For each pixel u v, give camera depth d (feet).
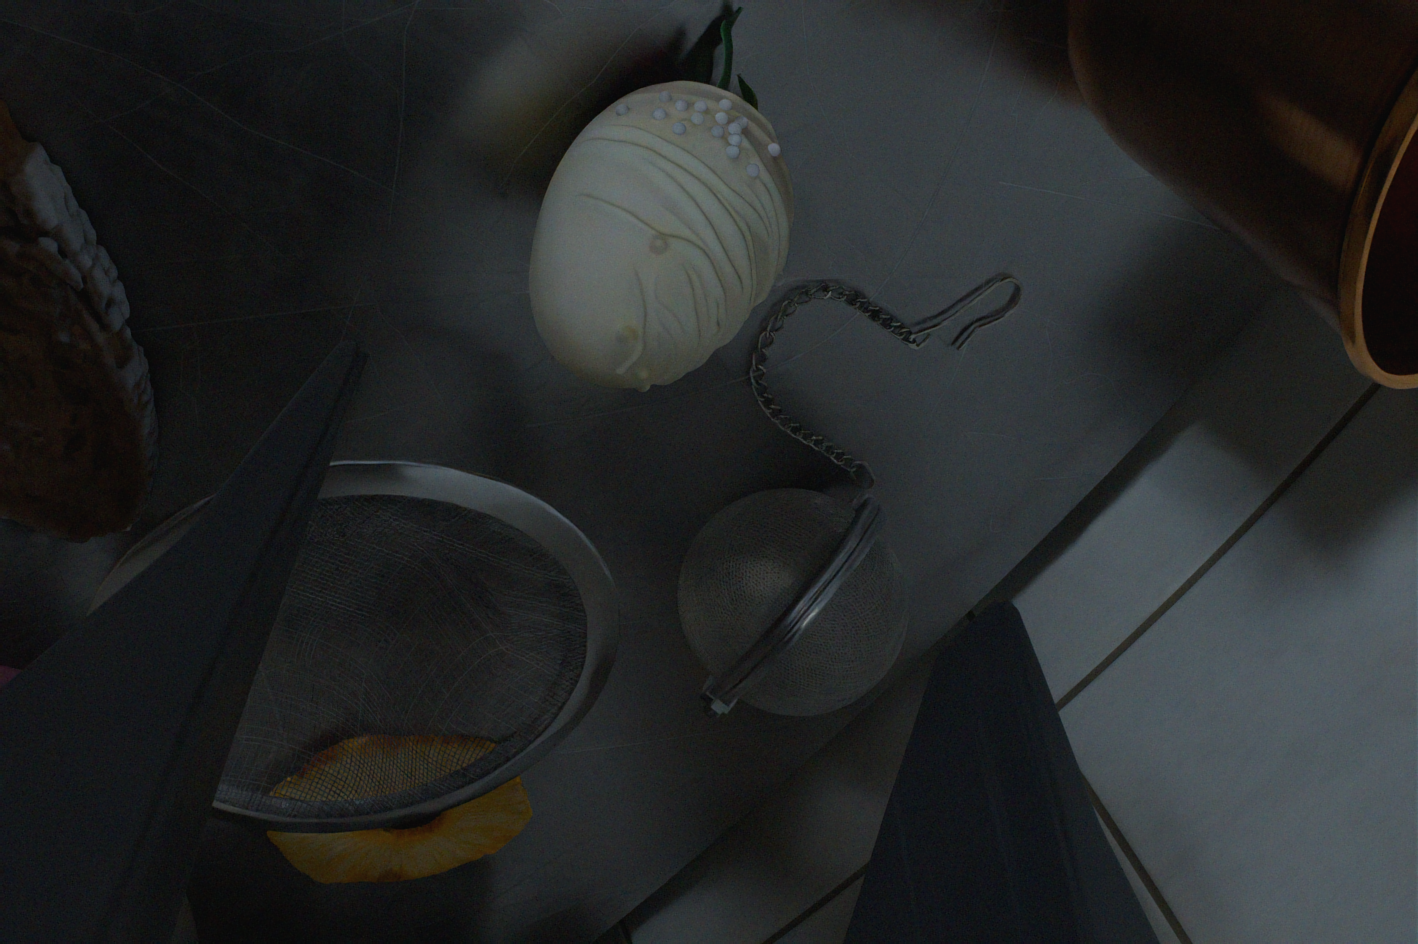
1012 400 0.882
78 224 0.462
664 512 0.814
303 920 1.028
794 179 0.655
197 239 0.525
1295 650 0.903
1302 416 0.963
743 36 0.573
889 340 0.781
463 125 0.548
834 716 1.121
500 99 0.546
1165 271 0.846
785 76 0.601
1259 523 0.969
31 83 0.429
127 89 0.452
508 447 0.714
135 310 0.535
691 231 0.484
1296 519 0.940
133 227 0.503
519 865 1.097
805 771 1.274
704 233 0.487
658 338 0.489
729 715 1.041
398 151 0.543
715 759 1.089
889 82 0.629
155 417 0.562
